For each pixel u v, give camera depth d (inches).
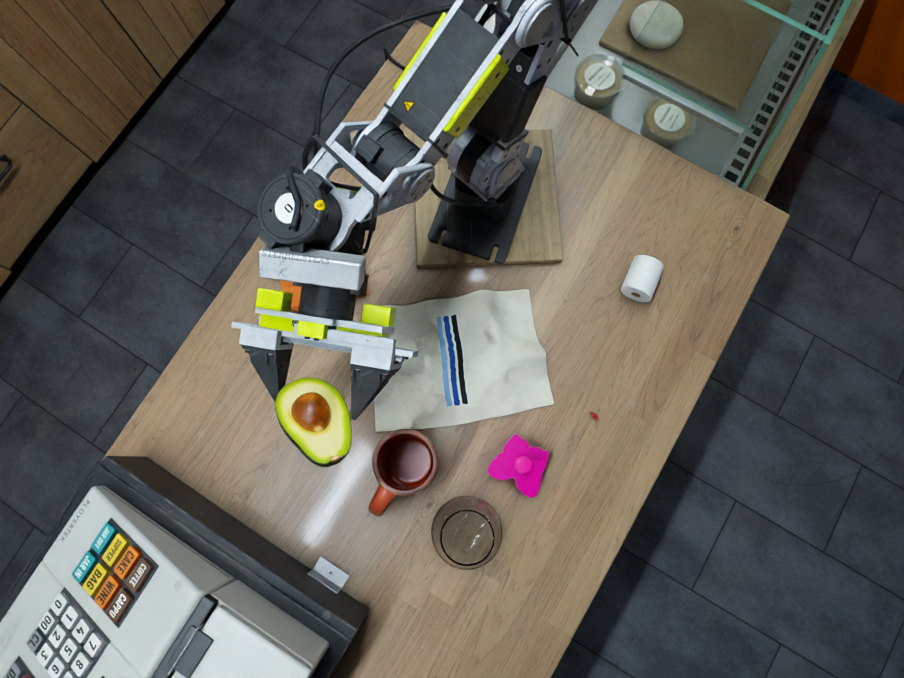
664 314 34.94
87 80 66.06
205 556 28.36
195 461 33.44
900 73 71.29
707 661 63.45
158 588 25.07
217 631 23.97
